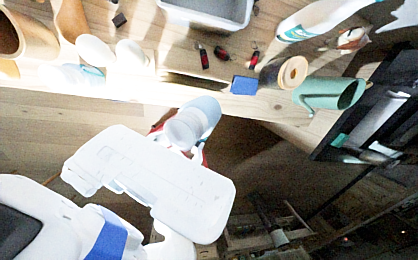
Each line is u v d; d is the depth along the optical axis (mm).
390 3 282
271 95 443
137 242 87
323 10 219
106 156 124
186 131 145
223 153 1704
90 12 258
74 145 1293
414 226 2303
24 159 1285
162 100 395
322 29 254
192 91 395
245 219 2861
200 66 358
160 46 316
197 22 263
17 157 1258
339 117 575
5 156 1228
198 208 108
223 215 101
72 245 55
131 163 125
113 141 137
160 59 332
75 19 229
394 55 414
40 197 66
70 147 1298
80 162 112
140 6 267
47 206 61
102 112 1155
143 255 88
